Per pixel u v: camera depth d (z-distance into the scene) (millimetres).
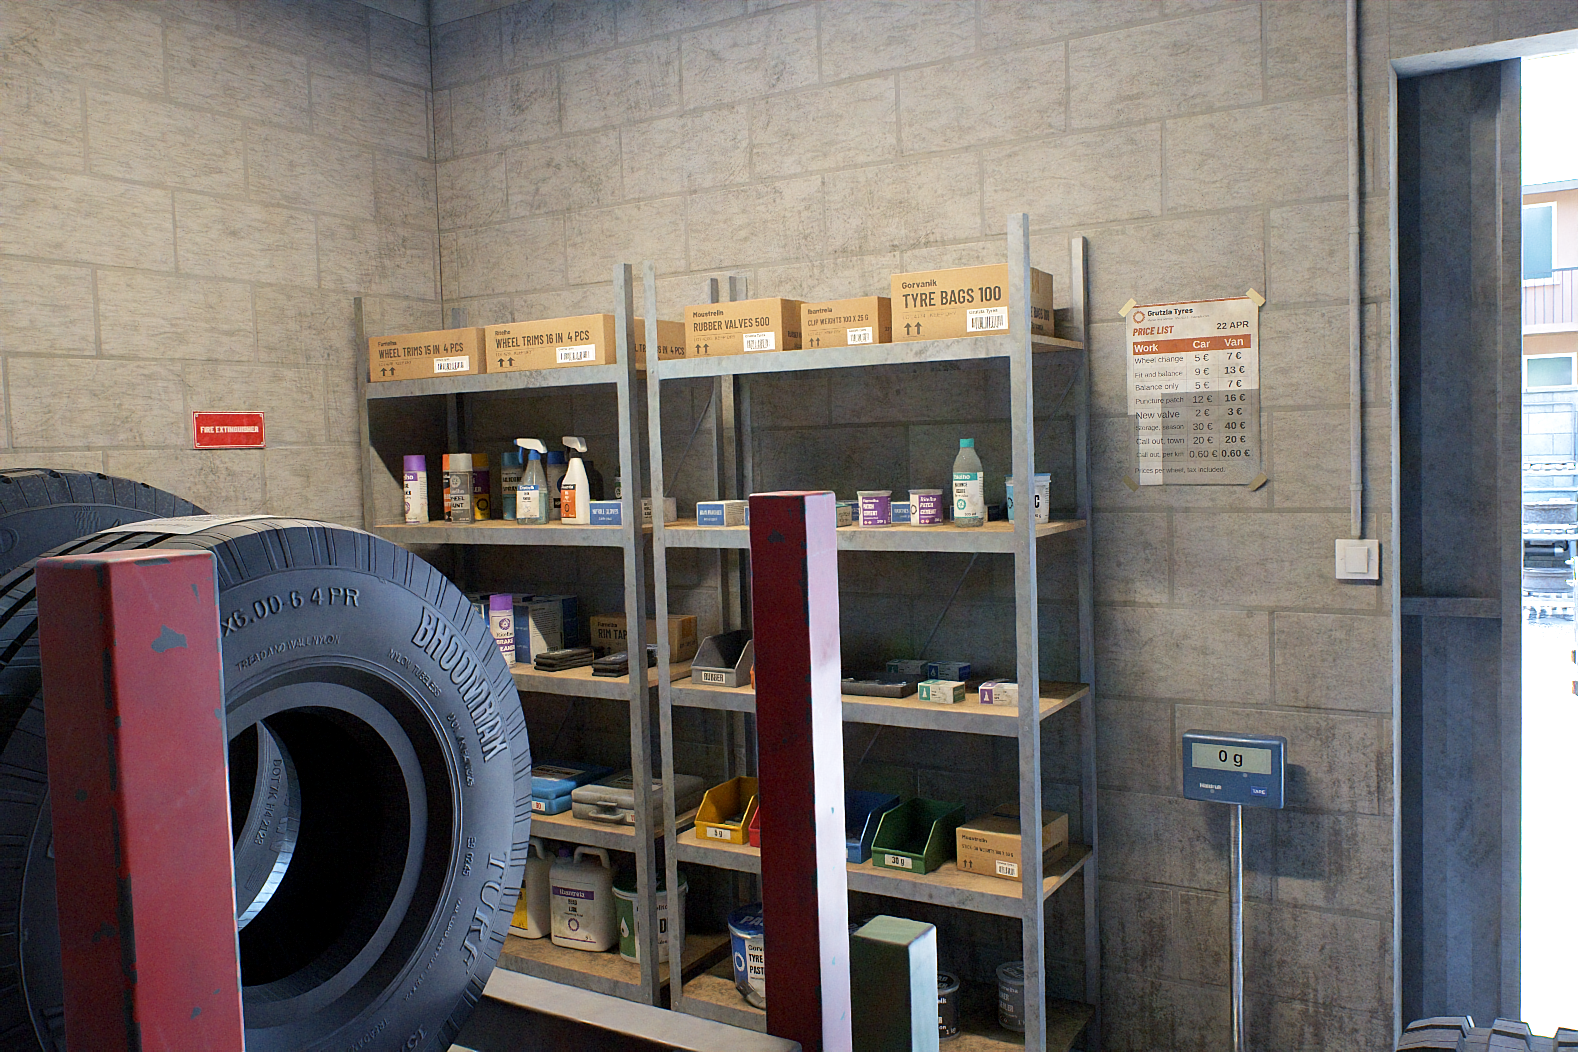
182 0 3356
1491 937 2913
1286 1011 2924
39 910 572
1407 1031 471
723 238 3572
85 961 408
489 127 3989
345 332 3813
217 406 3449
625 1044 767
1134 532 3034
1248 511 2899
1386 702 2774
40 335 3045
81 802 403
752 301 3158
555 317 3903
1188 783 2900
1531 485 12202
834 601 780
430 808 788
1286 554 2862
